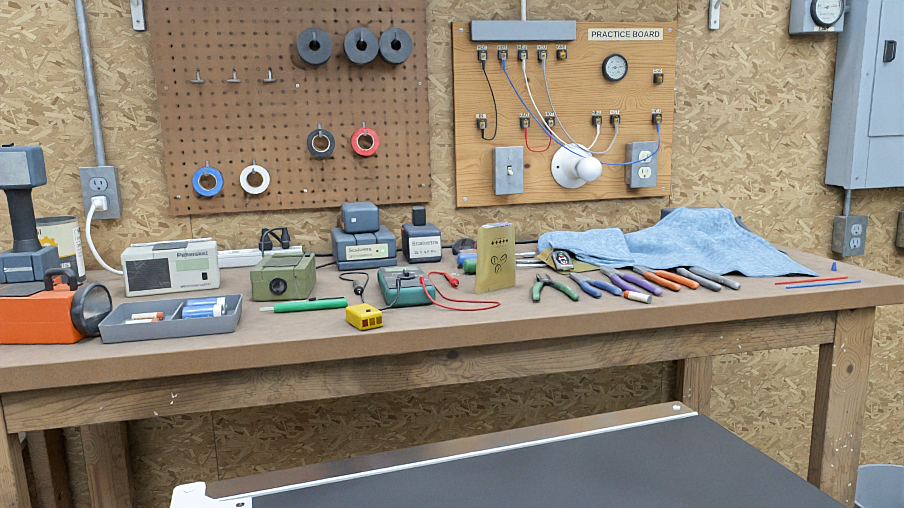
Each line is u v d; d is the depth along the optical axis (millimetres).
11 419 987
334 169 1552
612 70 1641
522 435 750
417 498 630
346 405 1696
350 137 1541
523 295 1205
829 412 1303
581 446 719
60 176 1452
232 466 1664
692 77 1715
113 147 1463
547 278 1282
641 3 1648
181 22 1442
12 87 1399
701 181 1780
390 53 1465
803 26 1691
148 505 1639
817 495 618
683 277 1247
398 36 1463
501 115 1610
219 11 1430
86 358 944
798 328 1250
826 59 1786
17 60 1391
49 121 1426
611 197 1713
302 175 1535
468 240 1586
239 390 1050
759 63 1747
